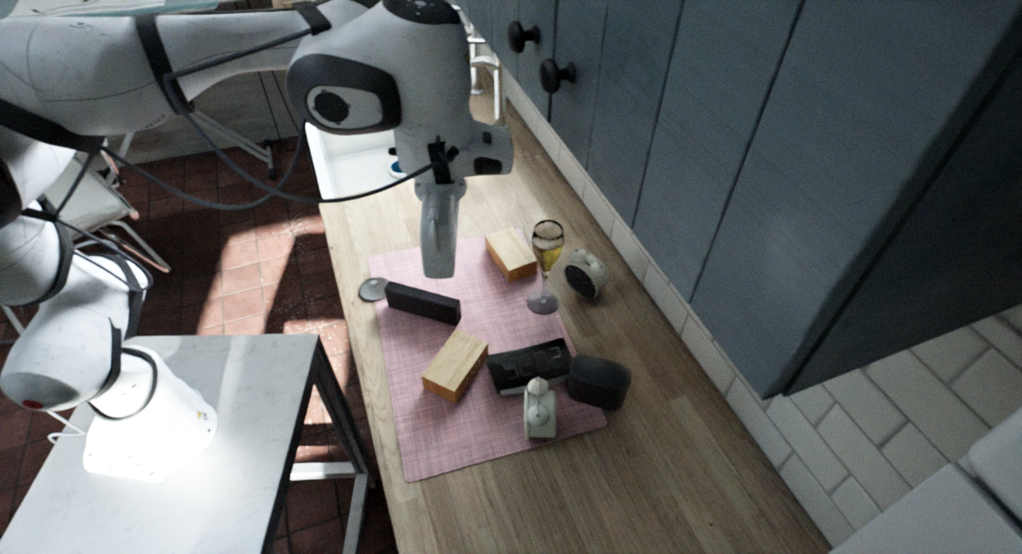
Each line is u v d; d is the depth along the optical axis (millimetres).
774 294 367
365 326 1120
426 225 606
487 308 1161
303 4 593
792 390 411
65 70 498
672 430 988
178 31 558
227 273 2425
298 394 1140
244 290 2364
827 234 313
